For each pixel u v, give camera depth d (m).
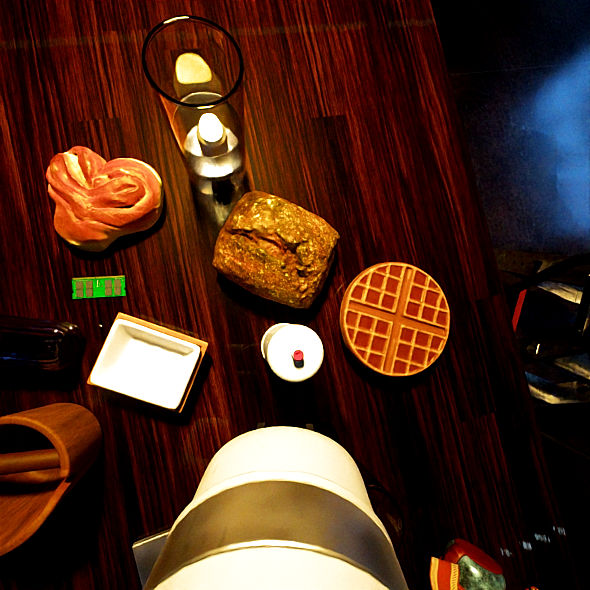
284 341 0.296
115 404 0.393
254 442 0.123
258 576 0.057
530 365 1.522
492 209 1.564
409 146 0.491
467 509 0.454
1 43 0.408
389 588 0.064
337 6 0.492
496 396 0.477
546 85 1.685
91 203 0.369
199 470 0.402
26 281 0.389
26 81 0.409
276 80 0.465
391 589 0.065
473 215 0.498
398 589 0.067
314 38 0.481
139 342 0.380
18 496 0.327
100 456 0.385
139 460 0.392
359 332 0.412
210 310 0.421
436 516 0.446
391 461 0.443
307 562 0.060
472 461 0.462
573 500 1.496
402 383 0.455
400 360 0.416
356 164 0.473
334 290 0.451
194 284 0.421
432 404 0.460
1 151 0.397
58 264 0.396
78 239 0.373
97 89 0.423
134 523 0.385
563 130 1.677
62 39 0.421
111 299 0.403
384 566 0.069
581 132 1.695
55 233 0.399
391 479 0.440
